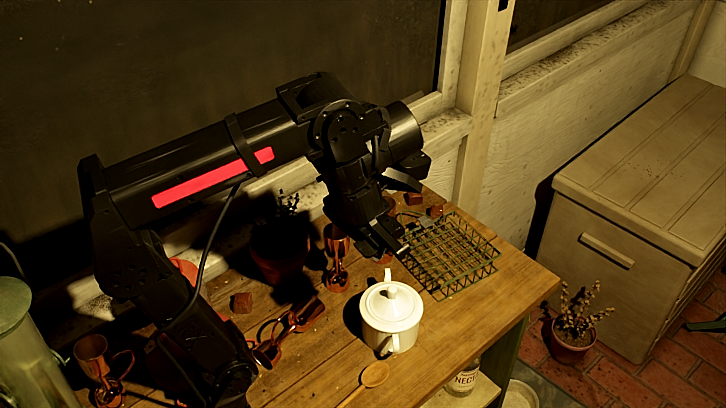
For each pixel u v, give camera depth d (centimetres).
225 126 60.0
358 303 102.4
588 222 174.1
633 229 162.6
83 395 89.1
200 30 346.6
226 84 99.5
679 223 158.9
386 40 120.3
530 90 150.9
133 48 329.9
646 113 196.8
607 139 186.0
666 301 167.4
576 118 186.9
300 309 96.2
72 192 90.5
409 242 113.2
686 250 154.0
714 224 158.8
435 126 135.8
